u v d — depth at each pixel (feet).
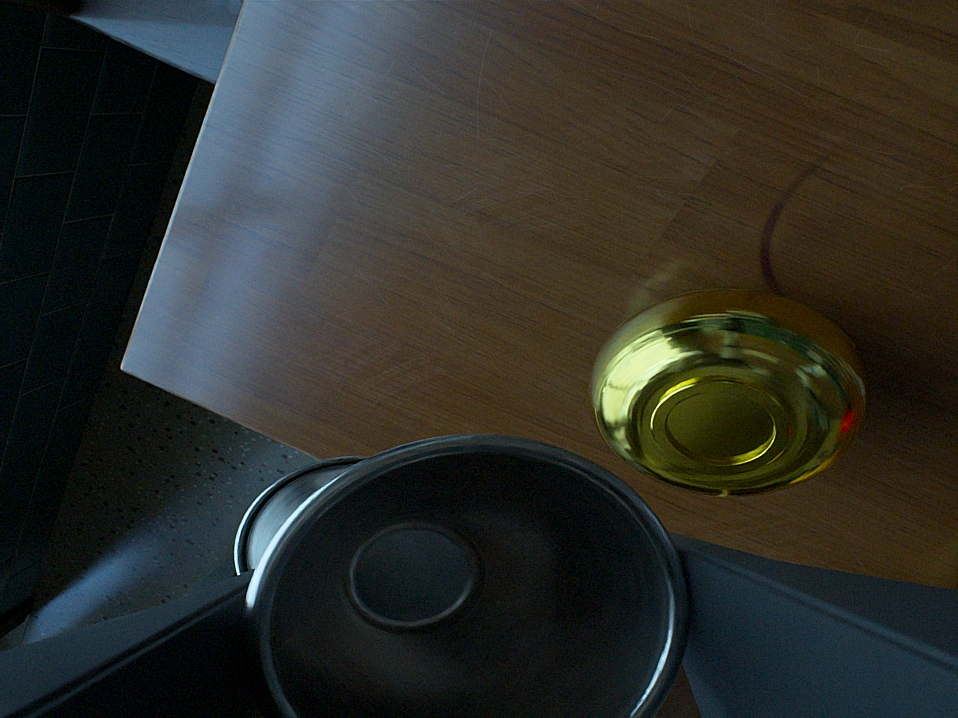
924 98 1.056
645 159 1.187
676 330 1.005
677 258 1.240
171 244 1.485
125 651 0.206
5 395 4.191
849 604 0.207
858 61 1.057
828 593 0.220
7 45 2.831
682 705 2.913
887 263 1.161
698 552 0.305
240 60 1.288
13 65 2.907
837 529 1.376
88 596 6.045
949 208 1.106
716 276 1.237
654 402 1.018
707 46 1.098
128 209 4.084
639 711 0.290
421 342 1.434
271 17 1.243
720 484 1.049
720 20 1.079
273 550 0.266
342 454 1.601
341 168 1.325
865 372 1.024
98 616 6.124
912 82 1.051
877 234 1.147
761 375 0.964
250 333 1.528
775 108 1.109
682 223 1.214
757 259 1.208
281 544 0.266
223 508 5.222
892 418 1.262
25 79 2.994
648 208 1.218
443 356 1.434
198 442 5.017
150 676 0.209
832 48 1.059
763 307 1.007
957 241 1.122
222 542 5.371
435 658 0.360
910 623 0.185
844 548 1.389
